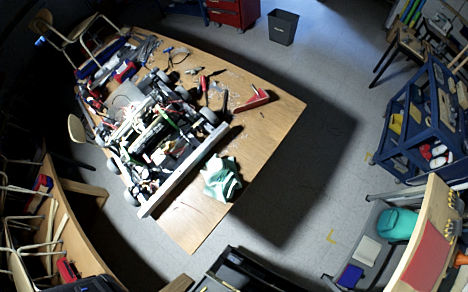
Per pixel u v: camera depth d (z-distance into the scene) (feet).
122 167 2.259
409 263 1.468
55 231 2.046
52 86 7.919
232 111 2.735
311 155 4.858
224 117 2.708
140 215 2.000
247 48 6.531
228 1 5.208
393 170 3.757
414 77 3.289
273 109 2.705
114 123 2.730
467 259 1.739
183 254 4.072
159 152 2.073
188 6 7.409
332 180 4.562
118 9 9.954
